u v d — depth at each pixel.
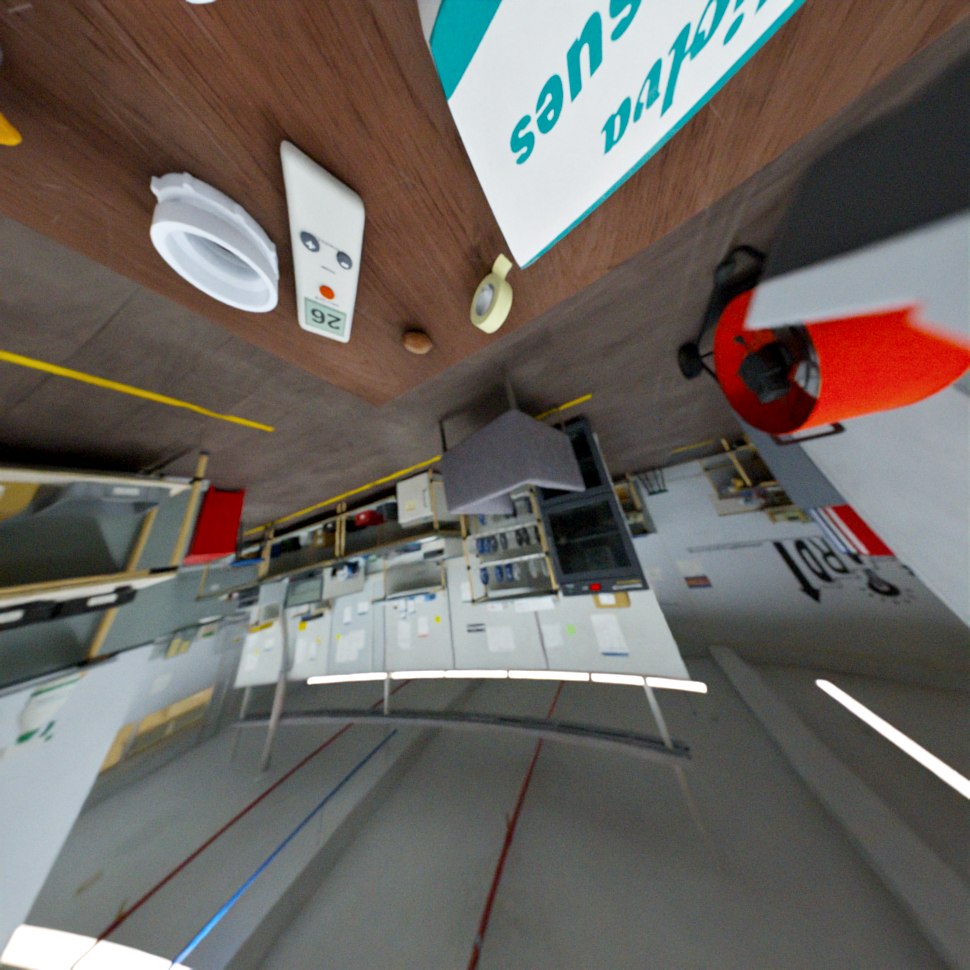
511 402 1.434
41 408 1.386
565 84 0.164
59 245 0.871
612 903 1.775
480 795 2.464
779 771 2.407
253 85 0.197
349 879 2.200
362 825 2.512
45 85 0.202
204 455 1.839
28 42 0.193
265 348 0.354
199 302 0.300
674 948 1.637
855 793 2.091
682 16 0.161
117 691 1.754
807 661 3.756
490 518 2.802
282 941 2.056
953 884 1.747
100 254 0.266
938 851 2.037
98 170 0.226
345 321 0.313
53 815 1.615
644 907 1.753
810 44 0.236
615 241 0.305
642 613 2.182
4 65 0.199
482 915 1.733
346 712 3.461
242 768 3.929
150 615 1.874
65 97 0.205
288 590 3.450
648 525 4.764
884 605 3.632
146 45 0.190
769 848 1.965
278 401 1.484
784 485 2.234
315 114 0.205
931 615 3.526
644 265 1.123
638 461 4.062
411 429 1.983
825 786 2.117
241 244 0.225
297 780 3.315
